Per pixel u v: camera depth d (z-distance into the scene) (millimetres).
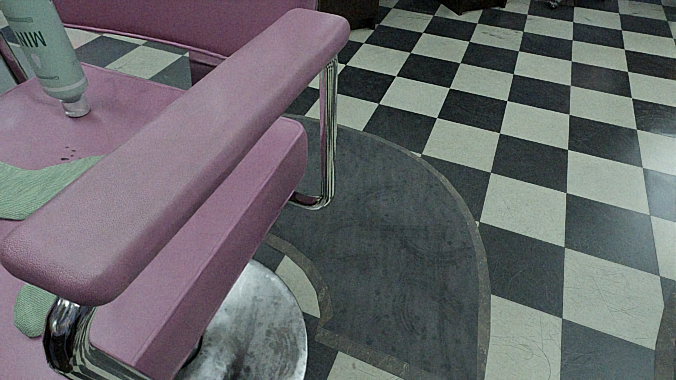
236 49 605
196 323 449
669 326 1018
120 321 393
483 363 942
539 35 2153
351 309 1023
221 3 578
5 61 705
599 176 1402
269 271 1089
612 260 1159
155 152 249
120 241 207
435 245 1168
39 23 510
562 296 1075
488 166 1425
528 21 2272
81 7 661
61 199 222
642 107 1701
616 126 1605
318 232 1191
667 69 1927
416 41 2077
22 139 575
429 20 2256
